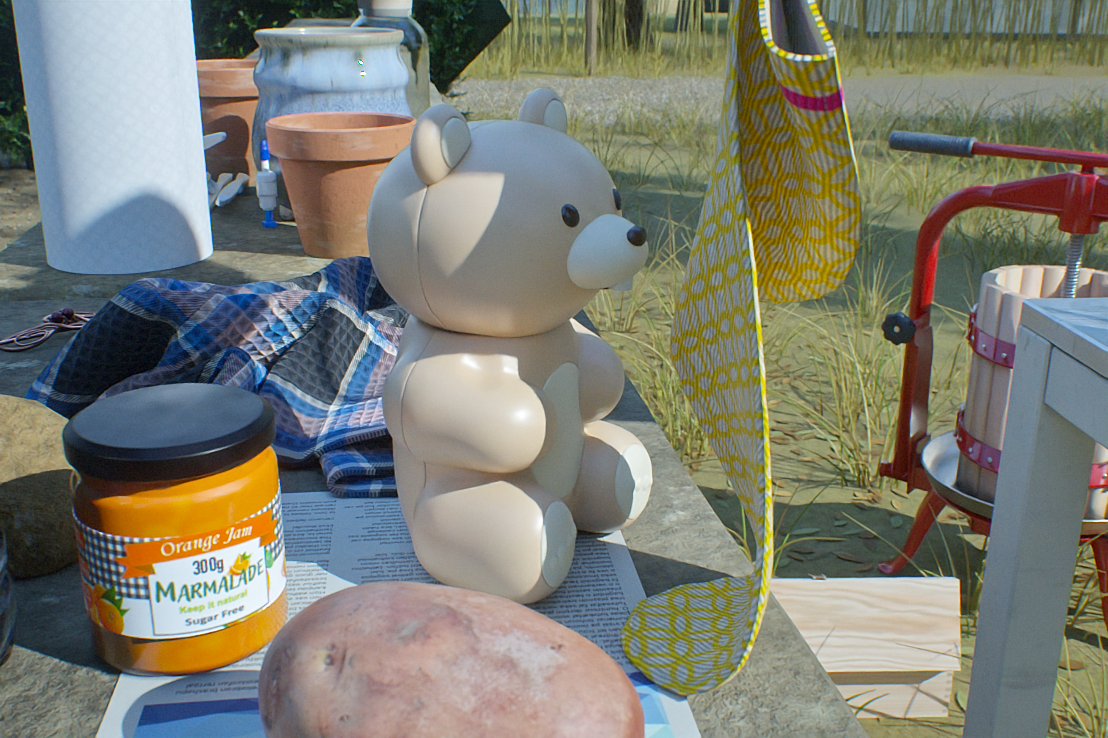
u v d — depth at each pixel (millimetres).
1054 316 670
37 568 435
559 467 431
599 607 417
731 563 450
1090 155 1666
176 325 563
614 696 293
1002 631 741
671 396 2451
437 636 295
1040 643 741
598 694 290
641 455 459
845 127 331
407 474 428
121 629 367
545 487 417
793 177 387
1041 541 717
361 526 477
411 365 404
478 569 403
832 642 1498
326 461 518
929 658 1501
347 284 658
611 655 388
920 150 1821
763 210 403
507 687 286
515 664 290
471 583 408
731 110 360
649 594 427
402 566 445
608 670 299
